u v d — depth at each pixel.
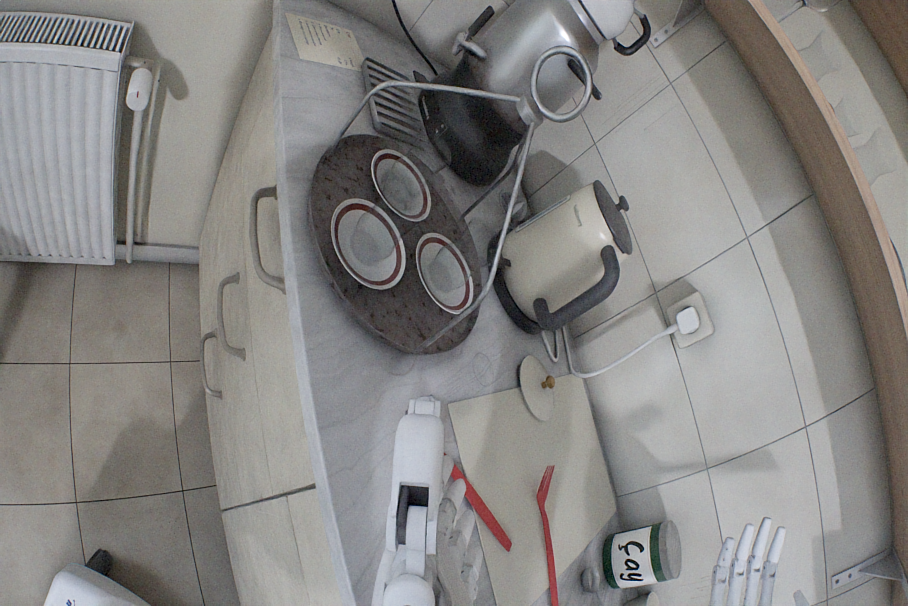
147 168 0.747
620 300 0.712
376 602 0.125
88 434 0.735
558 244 0.571
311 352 0.370
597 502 0.638
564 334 0.756
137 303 0.951
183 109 0.671
